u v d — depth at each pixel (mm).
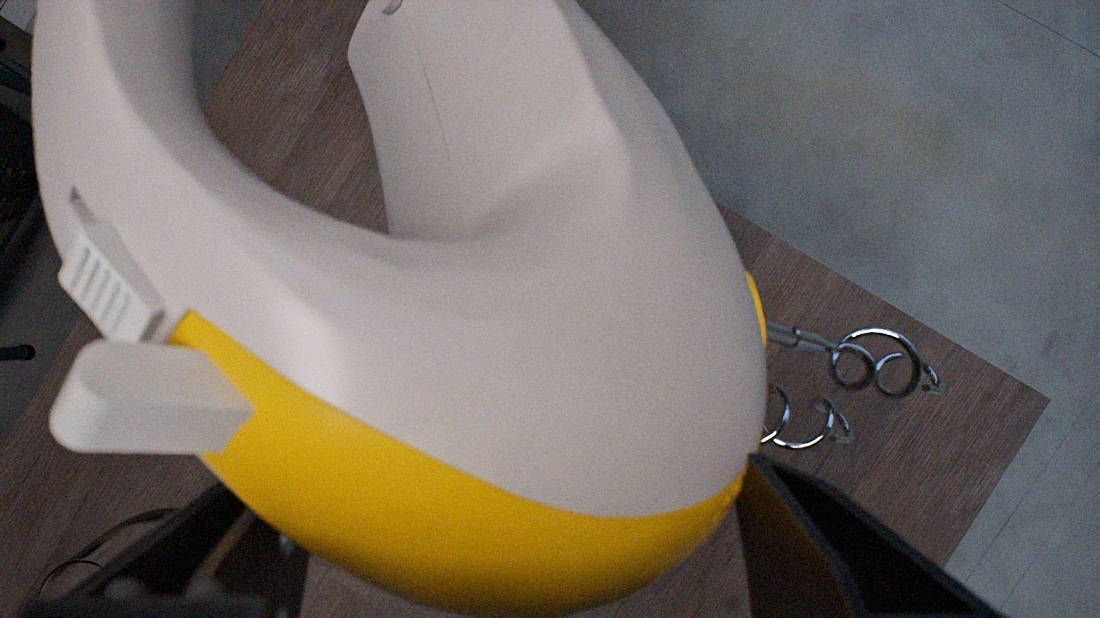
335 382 88
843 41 1297
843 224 1296
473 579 100
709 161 1312
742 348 134
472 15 177
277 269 89
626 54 1323
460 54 177
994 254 1278
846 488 602
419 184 180
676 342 118
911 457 599
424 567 98
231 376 90
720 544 609
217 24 1376
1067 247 1270
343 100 632
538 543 98
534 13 163
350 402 88
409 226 181
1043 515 1270
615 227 122
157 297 92
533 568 100
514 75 159
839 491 118
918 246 1287
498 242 114
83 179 96
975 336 1279
